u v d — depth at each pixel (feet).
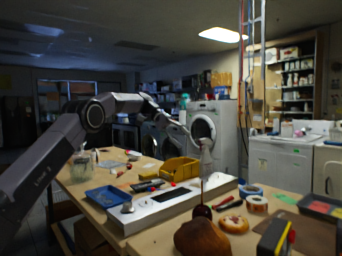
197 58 24.395
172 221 2.768
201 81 22.626
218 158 10.130
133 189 4.053
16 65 25.963
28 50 19.346
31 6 11.008
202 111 10.675
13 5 10.888
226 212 2.955
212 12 12.315
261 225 2.600
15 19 12.573
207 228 2.091
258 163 8.553
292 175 7.603
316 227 2.535
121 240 2.621
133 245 2.311
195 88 23.186
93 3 10.828
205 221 2.193
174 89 25.659
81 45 18.229
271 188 3.724
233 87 21.106
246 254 2.128
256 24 14.419
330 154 6.736
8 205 1.176
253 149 8.672
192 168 4.787
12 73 26.227
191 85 23.527
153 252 2.193
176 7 11.557
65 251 5.818
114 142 19.414
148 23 13.709
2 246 1.162
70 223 7.017
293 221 2.669
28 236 7.705
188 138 11.599
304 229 2.500
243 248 2.217
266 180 8.352
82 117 1.639
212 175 4.387
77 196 3.941
